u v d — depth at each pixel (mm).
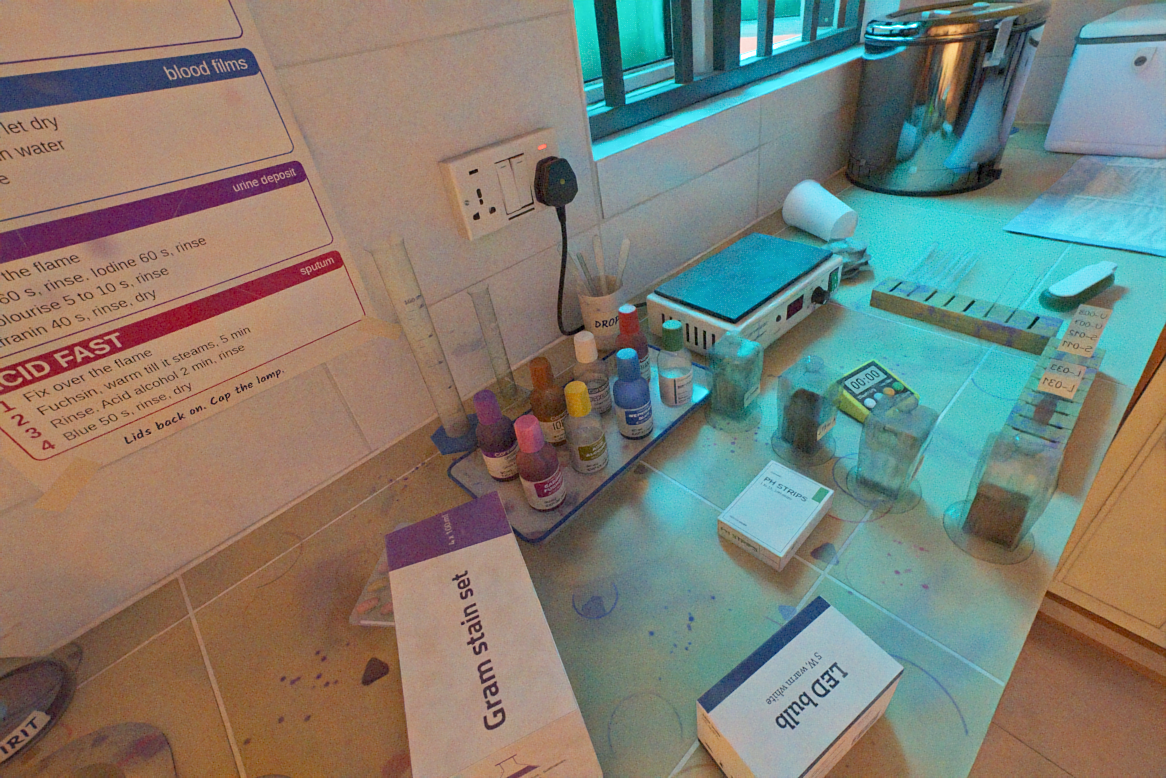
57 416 430
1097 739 1053
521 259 692
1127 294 699
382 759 377
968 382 605
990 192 1011
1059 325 624
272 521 573
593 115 780
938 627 399
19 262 386
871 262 855
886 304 735
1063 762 1031
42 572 463
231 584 514
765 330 669
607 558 484
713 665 398
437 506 560
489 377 727
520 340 741
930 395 596
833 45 1149
